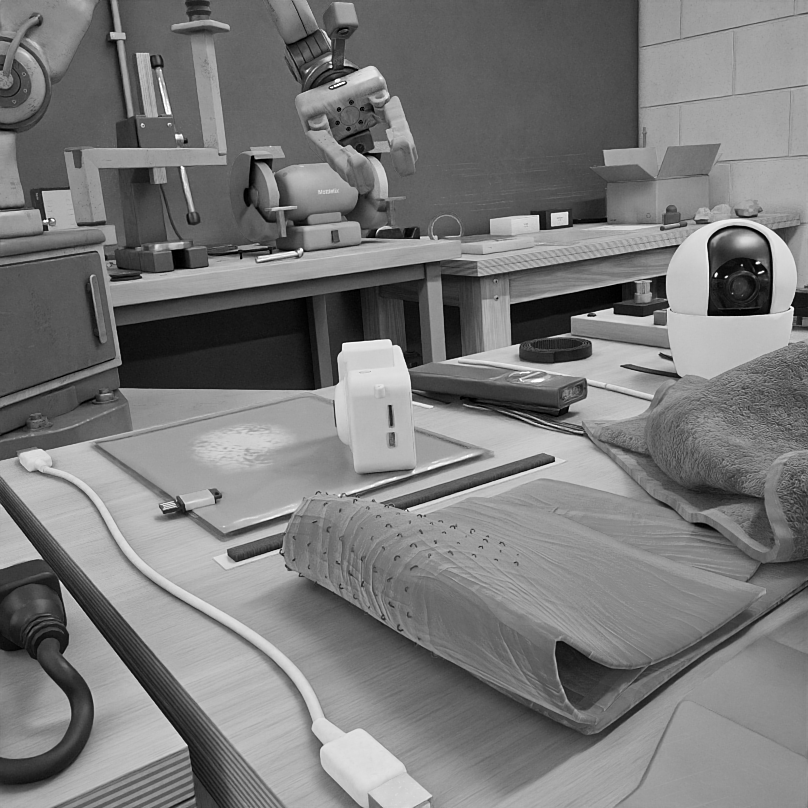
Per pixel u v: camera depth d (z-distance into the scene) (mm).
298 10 865
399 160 762
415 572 268
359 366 472
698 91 2859
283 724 261
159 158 1090
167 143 1624
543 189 2869
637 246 2226
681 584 307
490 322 2043
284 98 2277
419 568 269
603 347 766
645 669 267
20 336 771
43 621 293
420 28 2484
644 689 257
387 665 289
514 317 2892
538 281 2125
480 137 2678
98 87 2003
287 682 284
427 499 430
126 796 246
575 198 2962
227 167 2218
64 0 779
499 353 774
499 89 2689
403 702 268
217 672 293
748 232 588
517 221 2607
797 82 2583
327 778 236
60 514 453
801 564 327
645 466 447
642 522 368
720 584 302
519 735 248
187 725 290
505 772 233
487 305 2028
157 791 251
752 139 2739
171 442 558
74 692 266
